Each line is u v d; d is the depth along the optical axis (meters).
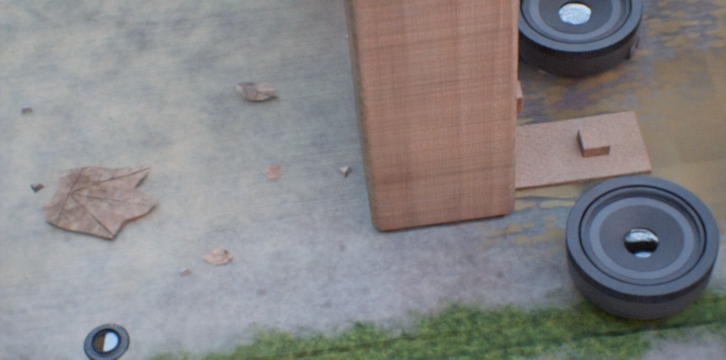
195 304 0.719
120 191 0.761
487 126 0.682
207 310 0.716
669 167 0.749
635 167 0.747
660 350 0.686
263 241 0.739
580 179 0.745
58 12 0.849
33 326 0.717
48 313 0.721
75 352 0.706
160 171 0.772
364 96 0.659
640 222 0.701
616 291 0.673
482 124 0.680
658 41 0.806
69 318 0.718
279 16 0.836
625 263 0.685
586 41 0.768
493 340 0.695
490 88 0.662
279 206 0.752
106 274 0.733
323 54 0.816
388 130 0.676
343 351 0.697
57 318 0.719
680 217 0.698
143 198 0.757
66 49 0.830
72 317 0.719
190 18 0.839
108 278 0.731
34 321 0.719
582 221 0.698
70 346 0.708
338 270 0.726
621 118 0.767
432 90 0.659
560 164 0.751
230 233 0.744
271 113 0.792
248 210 0.752
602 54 0.768
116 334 0.708
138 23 0.840
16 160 0.782
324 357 0.695
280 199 0.755
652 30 0.808
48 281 0.733
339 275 0.724
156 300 0.721
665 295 0.670
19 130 0.795
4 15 0.850
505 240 0.730
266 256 0.734
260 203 0.754
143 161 0.776
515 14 0.633
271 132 0.783
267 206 0.753
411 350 0.695
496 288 0.713
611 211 0.703
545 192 0.744
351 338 0.701
